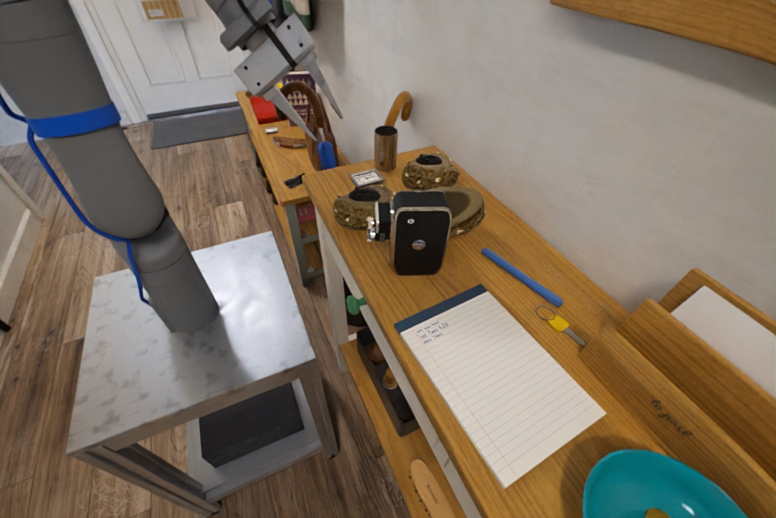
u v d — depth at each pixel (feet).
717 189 1.160
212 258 2.610
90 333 2.147
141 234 1.563
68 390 3.957
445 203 1.438
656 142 1.282
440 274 1.711
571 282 1.682
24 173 7.080
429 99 2.548
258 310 2.281
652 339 1.236
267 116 5.248
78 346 4.348
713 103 1.107
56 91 1.132
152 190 1.506
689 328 1.207
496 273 1.719
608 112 1.407
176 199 6.519
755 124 1.033
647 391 1.153
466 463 1.132
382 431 3.060
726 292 1.117
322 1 3.946
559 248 1.841
